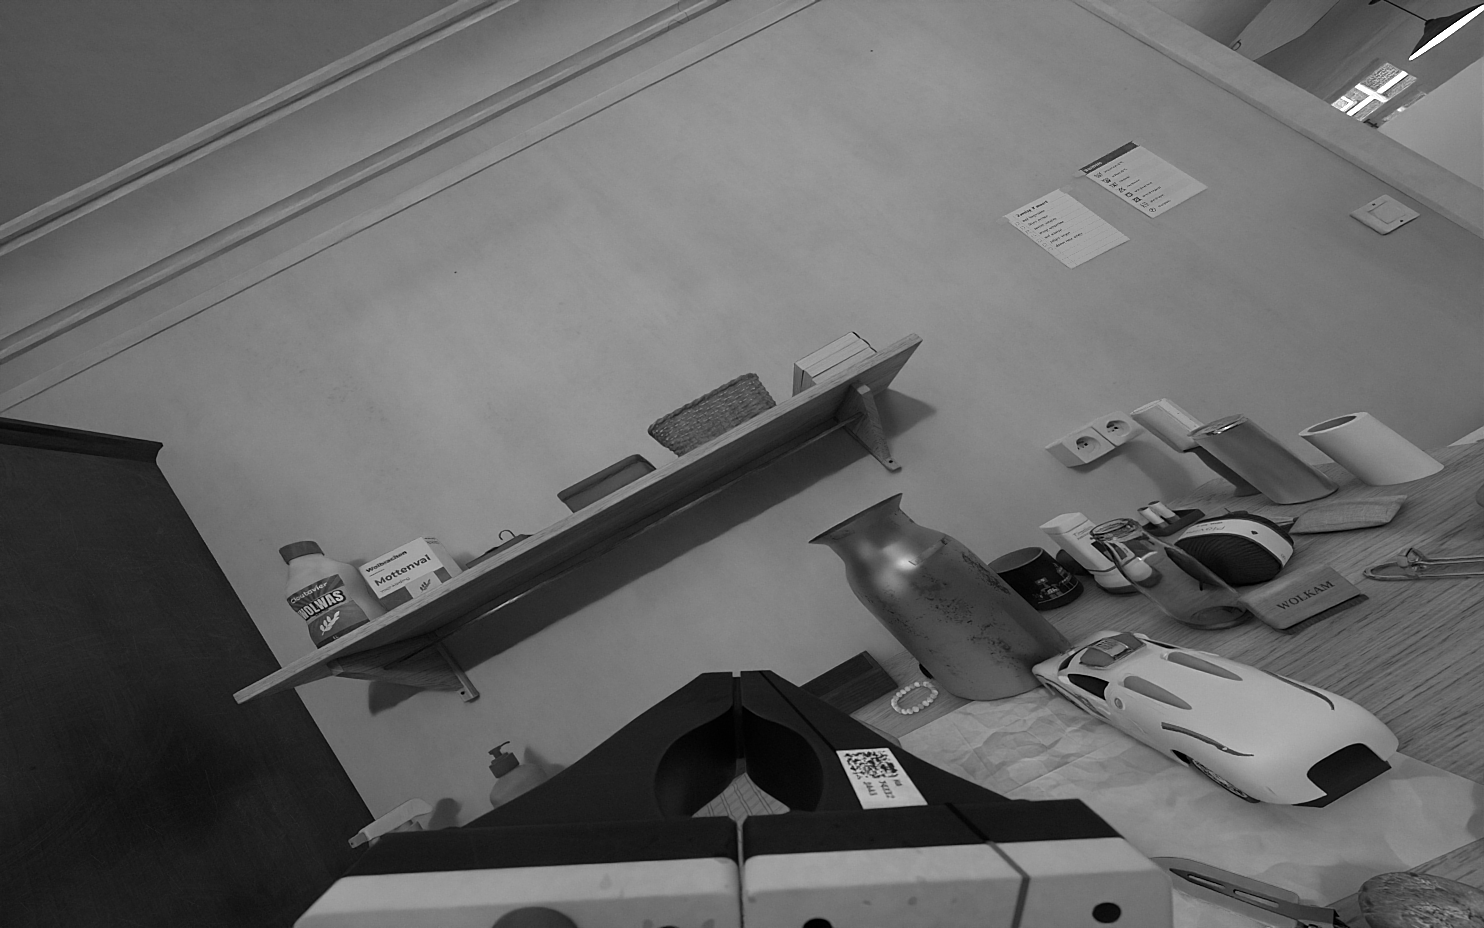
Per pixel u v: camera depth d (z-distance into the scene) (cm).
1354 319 81.4
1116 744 34.4
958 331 86.8
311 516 89.4
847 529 52.0
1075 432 78.0
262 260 103.5
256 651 82.2
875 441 76.4
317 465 91.6
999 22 101.1
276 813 67.4
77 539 73.8
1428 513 41.0
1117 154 91.8
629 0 104.6
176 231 101.8
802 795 8.4
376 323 97.5
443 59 99.9
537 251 98.1
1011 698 46.7
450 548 85.7
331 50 92.3
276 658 84.0
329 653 61.2
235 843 61.7
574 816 6.3
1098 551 55.1
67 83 80.2
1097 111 94.4
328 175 103.3
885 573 50.4
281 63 90.5
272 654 83.9
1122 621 49.7
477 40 99.8
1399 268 82.6
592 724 77.3
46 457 79.3
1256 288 84.0
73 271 100.2
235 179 100.3
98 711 61.0
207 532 90.4
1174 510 68.1
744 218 95.8
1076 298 86.3
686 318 91.9
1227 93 92.9
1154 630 45.3
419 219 102.4
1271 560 42.7
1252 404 79.7
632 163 101.0
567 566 83.3
